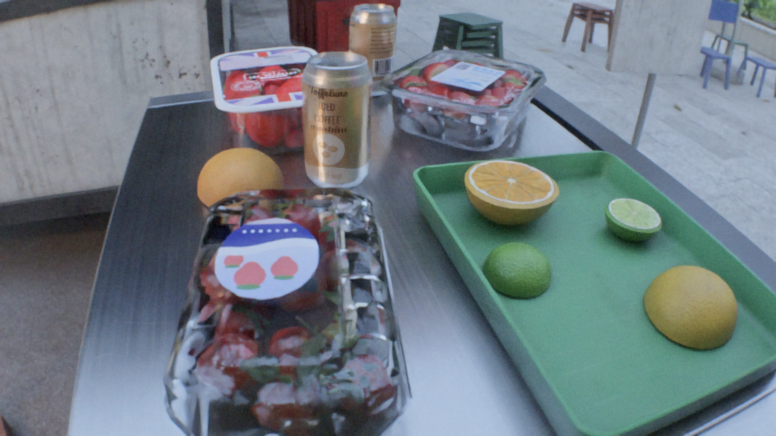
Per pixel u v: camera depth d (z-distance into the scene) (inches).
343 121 14.88
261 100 17.26
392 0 124.93
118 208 15.00
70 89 46.41
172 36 47.33
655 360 10.65
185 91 50.94
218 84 18.61
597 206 16.16
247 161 15.32
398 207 15.82
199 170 17.20
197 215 14.92
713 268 13.07
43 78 44.68
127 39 45.88
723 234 15.71
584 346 11.04
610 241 14.54
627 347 11.01
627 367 10.49
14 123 45.85
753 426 9.03
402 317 11.90
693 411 9.11
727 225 16.21
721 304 10.79
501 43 116.54
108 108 49.01
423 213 15.04
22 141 47.23
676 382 10.07
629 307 12.16
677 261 13.82
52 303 56.73
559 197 16.50
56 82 45.45
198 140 19.17
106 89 47.86
